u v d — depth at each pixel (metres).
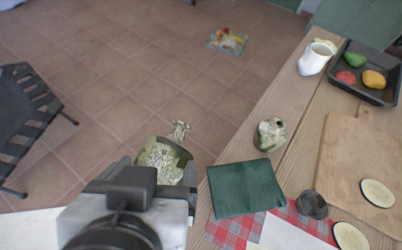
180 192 0.168
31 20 2.152
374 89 0.720
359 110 0.634
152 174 0.154
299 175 0.509
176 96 1.714
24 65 1.421
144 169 0.160
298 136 0.577
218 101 1.723
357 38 2.196
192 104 1.679
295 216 0.451
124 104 1.618
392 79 0.727
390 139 0.578
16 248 0.528
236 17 2.555
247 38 2.248
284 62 2.111
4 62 1.770
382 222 0.445
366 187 0.479
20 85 1.324
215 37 2.253
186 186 0.196
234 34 2.267
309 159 0.538
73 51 1.927
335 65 0.770
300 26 2.561
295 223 0.443
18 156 1.051
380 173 0.513
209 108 1.671
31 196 1.181
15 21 2.121
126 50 2.002
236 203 0.443
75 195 1.204
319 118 0.622
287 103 0.648
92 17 2.279
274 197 0.463
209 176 0.467
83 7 2.382
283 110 0.629
